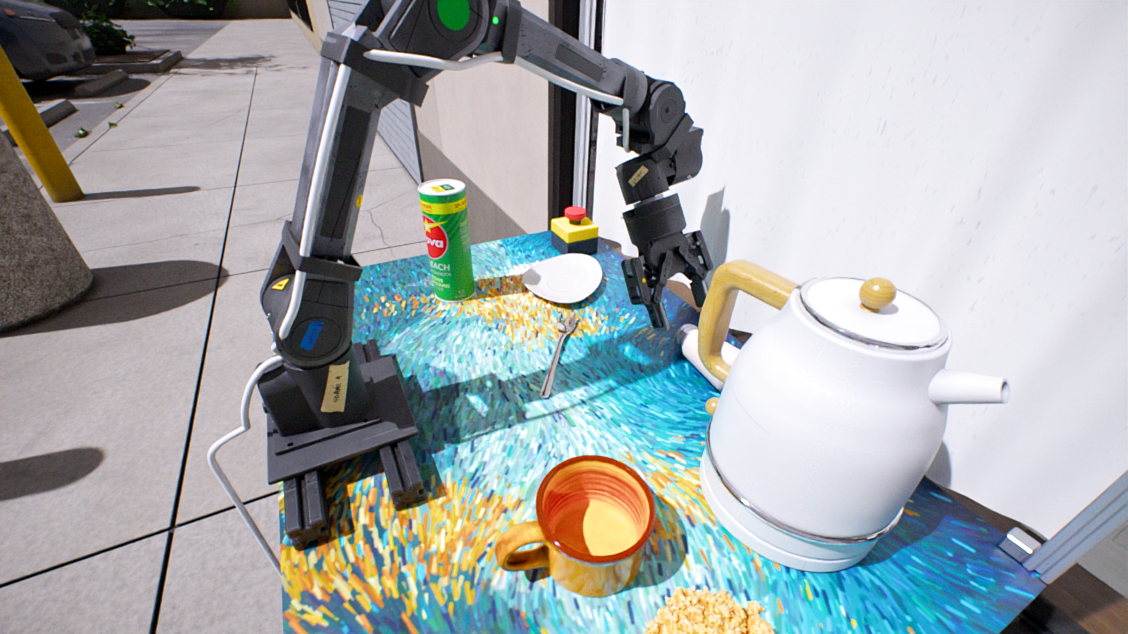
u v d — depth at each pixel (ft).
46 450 4.719
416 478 1.446
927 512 1.495
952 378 1.014
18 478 4.445
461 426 1.756
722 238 2.196
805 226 1.905
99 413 5.142
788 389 1.129
